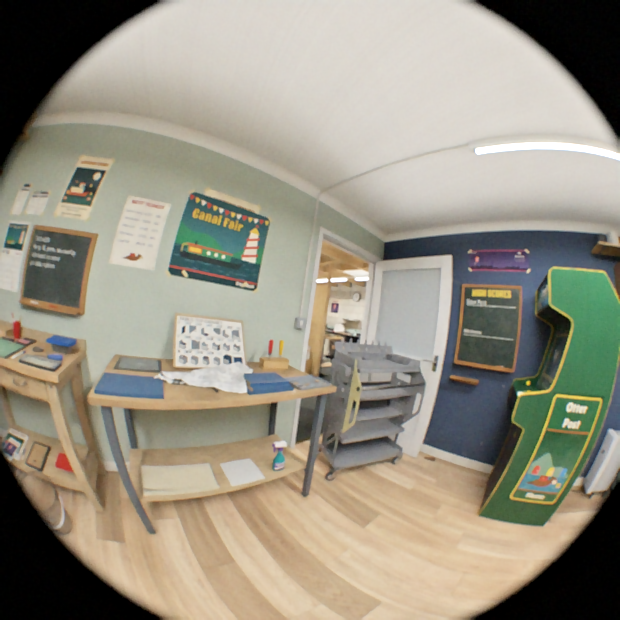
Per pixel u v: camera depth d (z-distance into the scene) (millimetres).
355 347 1839
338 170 1370
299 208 1616
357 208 1913
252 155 1242
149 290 960
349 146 1091
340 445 1681
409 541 635
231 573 356
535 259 1155
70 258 577
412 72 446
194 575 256
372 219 2086
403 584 307
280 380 993
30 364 232
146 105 546
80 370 626
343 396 1489
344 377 4613
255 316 1439
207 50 325
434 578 284
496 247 1463
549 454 487
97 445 633
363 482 1290
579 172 337
